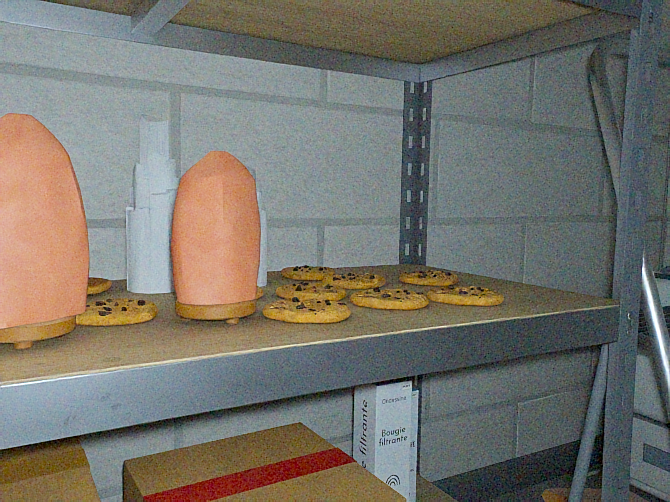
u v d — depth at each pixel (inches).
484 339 23.90
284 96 37.77
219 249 21.51
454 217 45.92
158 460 30.05
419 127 42.87
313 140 39.05
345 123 40.17
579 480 34.51
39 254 18.28
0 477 23.33
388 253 42.95
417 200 43.32
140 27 31.30
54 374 16.03
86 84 31.90
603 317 27.65
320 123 39.20
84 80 31.86
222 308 21.78
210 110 35.38
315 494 26.90
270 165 37.65
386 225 42.69
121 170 33.17
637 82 27.14
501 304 27.63
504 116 47.54
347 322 23.08
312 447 31.82
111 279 33.42
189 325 22.09
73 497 21.86
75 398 16.22
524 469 51.88
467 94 45.37
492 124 47.03
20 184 18.03
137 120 33.36
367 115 41.00
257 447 31.71
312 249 39.78
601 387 33.09
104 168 32.71
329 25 33.14
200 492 26.92
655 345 31.10
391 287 32.09
